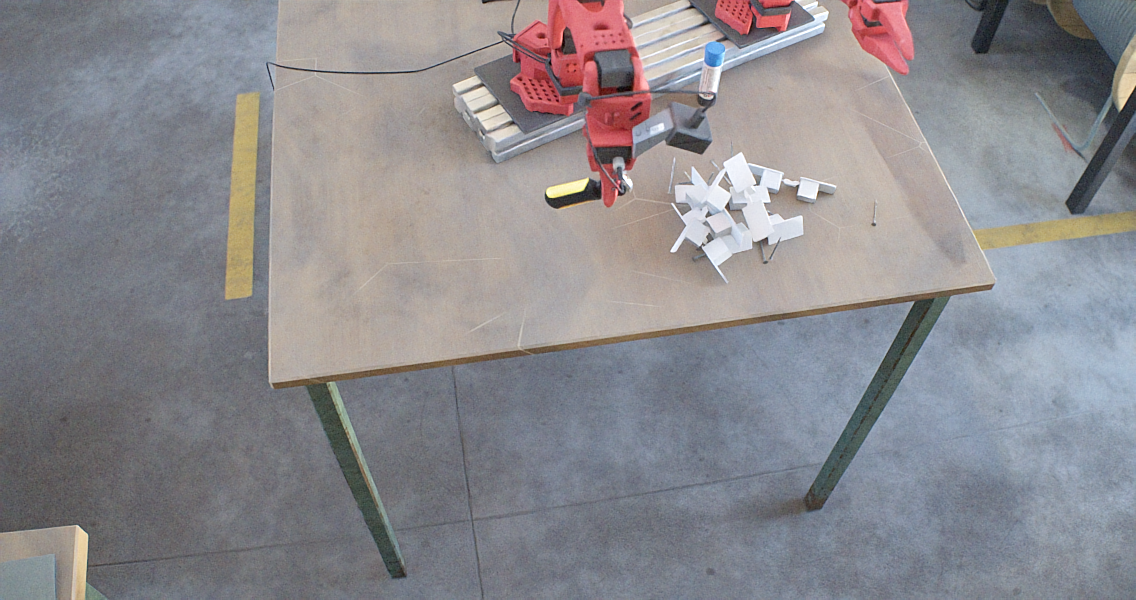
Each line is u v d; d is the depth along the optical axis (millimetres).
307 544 1712
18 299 2001
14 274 2039
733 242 1109
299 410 1866
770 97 1267
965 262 1119
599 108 907
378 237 1122
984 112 2382
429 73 1281
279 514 1743
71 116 2323
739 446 1841
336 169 1181
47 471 1772
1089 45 2569
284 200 1152
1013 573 1694
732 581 1690
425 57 1299
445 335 1048
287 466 1798
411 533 1731
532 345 1044
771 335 1984
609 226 1137
